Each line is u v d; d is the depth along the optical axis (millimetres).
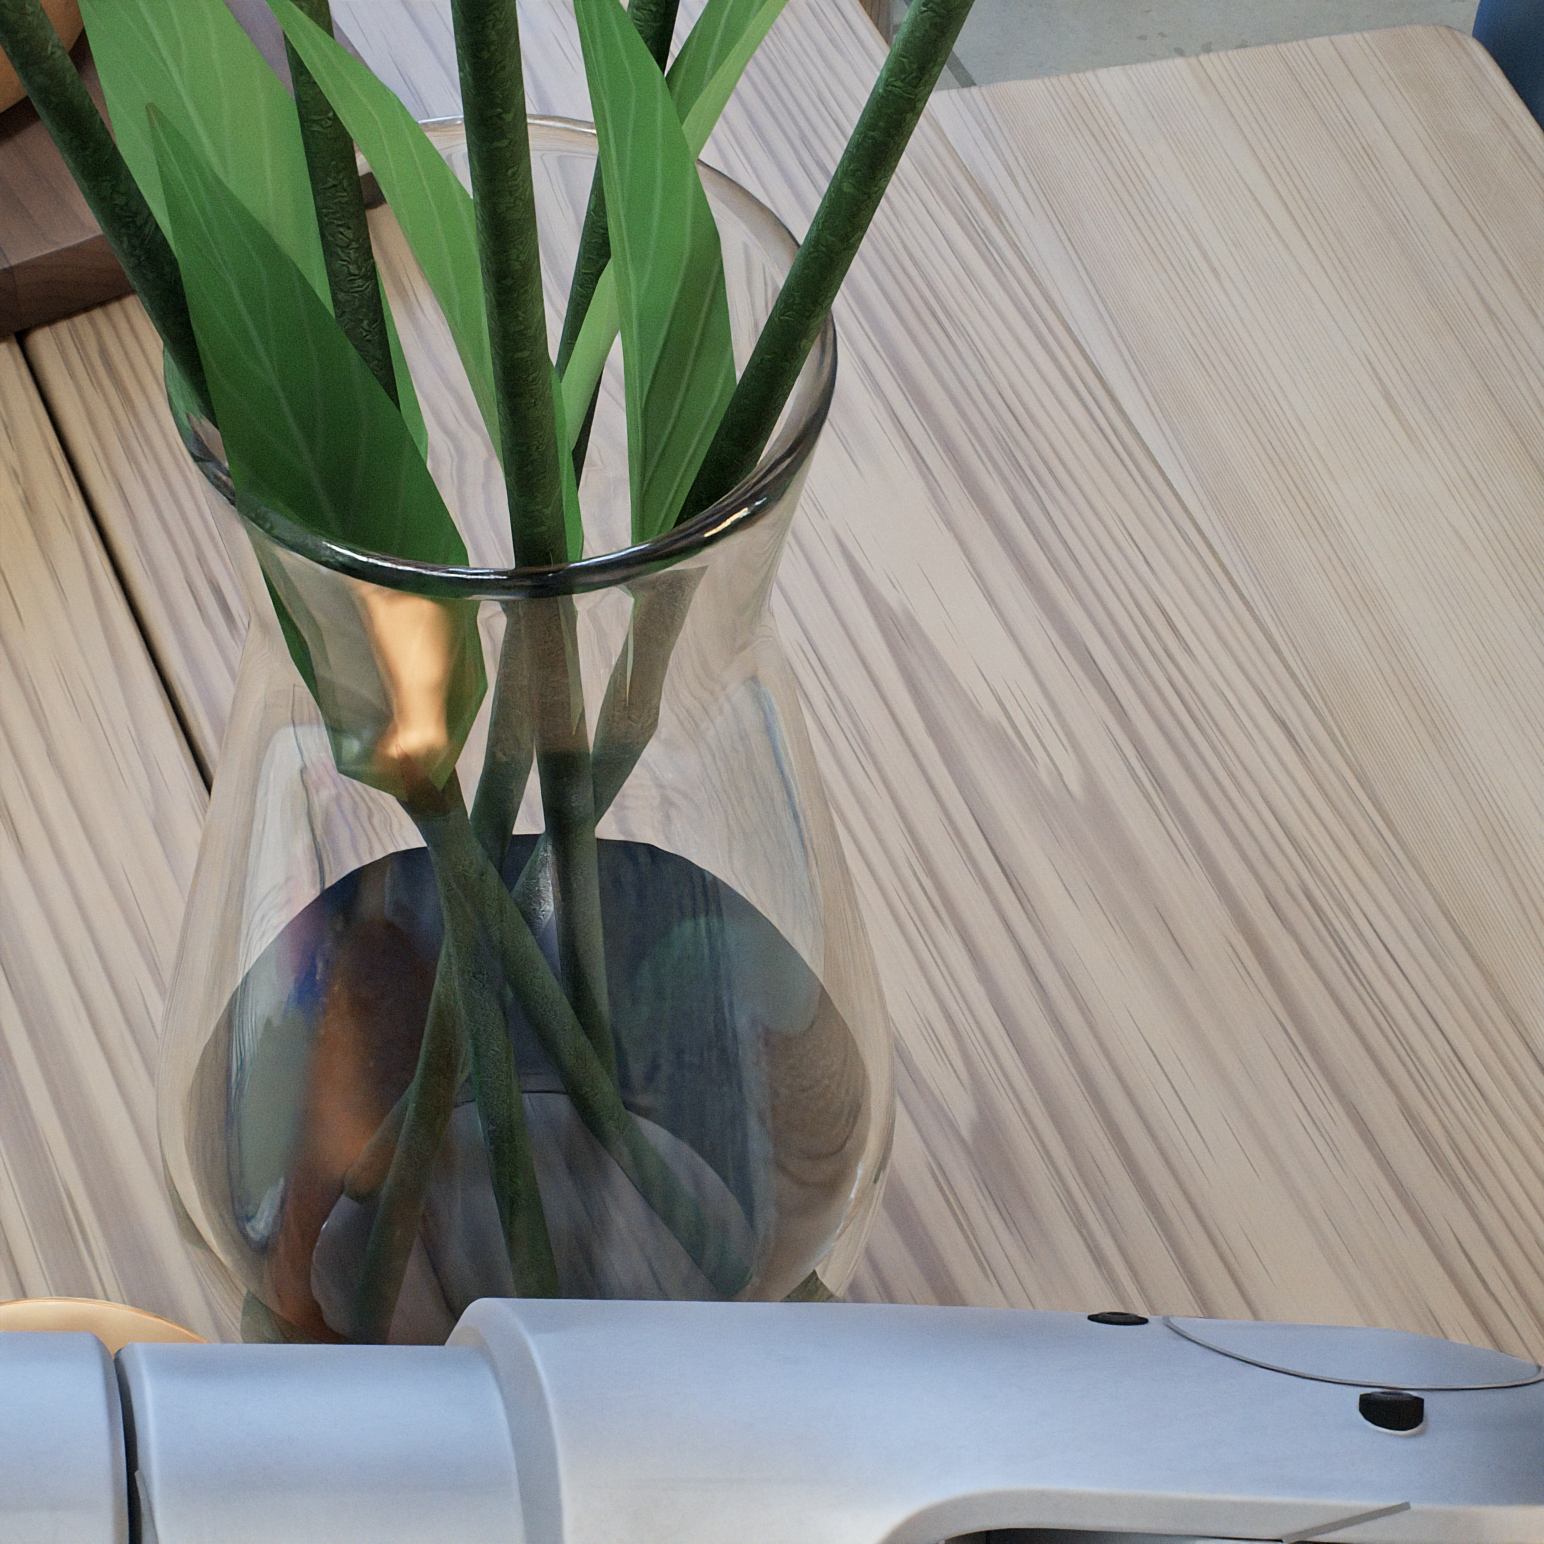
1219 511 1082
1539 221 1158
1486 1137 611
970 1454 295
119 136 409
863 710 660
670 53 761
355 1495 290
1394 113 1185
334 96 349
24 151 712
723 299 405
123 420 696
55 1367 296
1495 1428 301
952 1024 621
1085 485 694
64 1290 586
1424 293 1138
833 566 680
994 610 675
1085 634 672
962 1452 295
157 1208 595
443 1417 298
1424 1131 611
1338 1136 610
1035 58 1880
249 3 739
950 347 714
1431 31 1209
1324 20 1904
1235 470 1092
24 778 645
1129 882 639
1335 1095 615
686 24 766
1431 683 1046
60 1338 303
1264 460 1095
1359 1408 301
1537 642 1056
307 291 383
